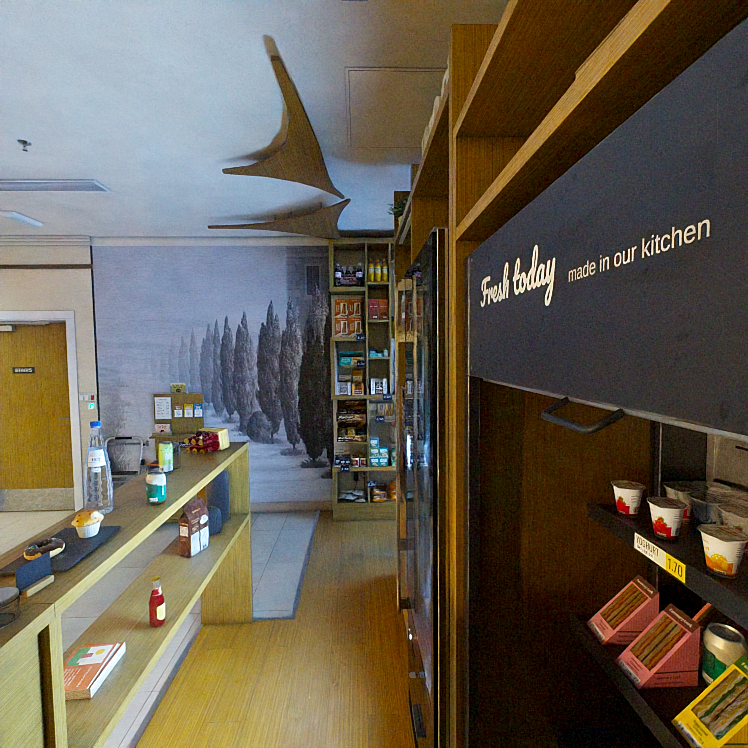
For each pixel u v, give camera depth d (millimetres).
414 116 2081
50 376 4387
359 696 2033
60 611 941
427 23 1496
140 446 4264
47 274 4182
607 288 437
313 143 2165
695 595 1030
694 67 322
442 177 1650
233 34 1537
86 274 4197
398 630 2509
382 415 4194
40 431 4413
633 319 397
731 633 783
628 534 851
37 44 1576
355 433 4211
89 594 2921
